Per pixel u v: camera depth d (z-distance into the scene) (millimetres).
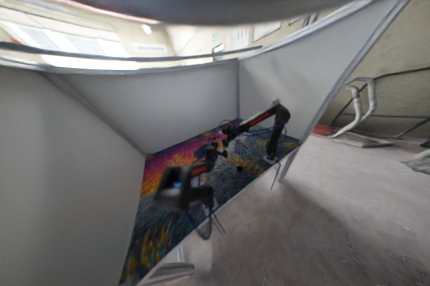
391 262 863
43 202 368
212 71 1020
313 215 1043
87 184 472
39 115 491
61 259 352
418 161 1333
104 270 415
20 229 327
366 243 916
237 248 927
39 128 462
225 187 643
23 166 379
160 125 997
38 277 322
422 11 1411
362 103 1793
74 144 519
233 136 709
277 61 807
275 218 1048
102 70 684
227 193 610
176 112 1017
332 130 2003
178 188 259
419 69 1478
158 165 923
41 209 360
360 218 1020
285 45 739
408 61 1507
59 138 489
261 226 1013
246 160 802
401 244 922
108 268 426
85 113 683
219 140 1103
